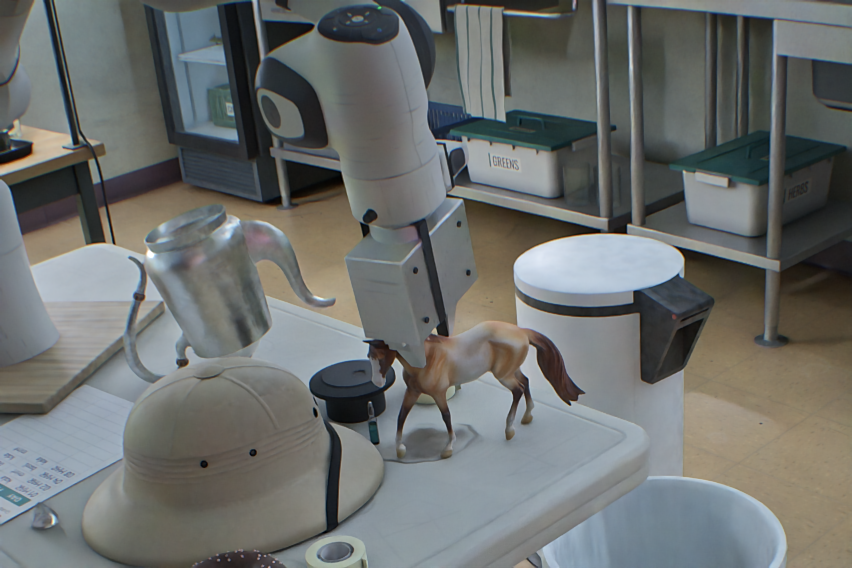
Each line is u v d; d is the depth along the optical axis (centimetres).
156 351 156.3
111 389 147.5
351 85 95.9
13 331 152.2
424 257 108.0
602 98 321.1
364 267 107.1
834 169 343.4
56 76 452.0
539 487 118.7
